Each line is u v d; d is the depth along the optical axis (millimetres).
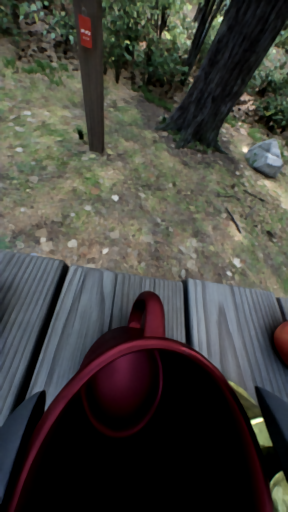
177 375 93
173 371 98
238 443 50
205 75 1418
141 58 2028
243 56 1213
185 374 81
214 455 58
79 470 65
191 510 54
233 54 1216
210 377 54
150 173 1403
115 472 73
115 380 103
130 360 111
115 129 1613
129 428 95
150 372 110
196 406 73
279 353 137
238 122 2669
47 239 890
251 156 1982
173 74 2419
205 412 67
